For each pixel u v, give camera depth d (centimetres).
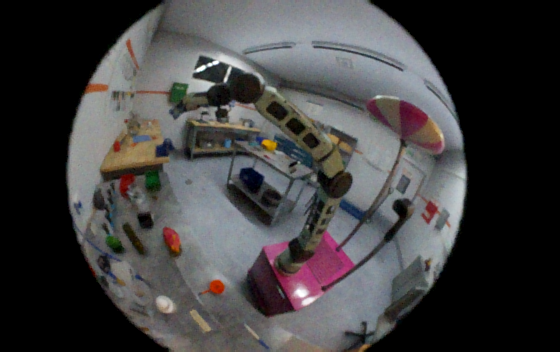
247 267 117.3
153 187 61.5
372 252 40.2
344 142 330.4
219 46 201.7
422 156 165.3
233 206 200.7
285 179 357.0
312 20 75.7
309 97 372.1
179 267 33.2
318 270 72.6
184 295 24.0
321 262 80.0
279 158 199.8
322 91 339.3
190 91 231.9
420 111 20.2
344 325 52.7
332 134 350.1
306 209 256.9
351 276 122.2
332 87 293.9
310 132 31.0
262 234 168.7
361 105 272.5
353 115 296.2
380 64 91.0
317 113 366.0
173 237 37.5
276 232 179.5
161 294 19.5
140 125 138.1
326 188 41.9
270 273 70.7
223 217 172.9
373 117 55.9
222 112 24.1
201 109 281.0
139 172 74.9
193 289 28.2
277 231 181.8
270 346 14.7
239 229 164.0
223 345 12.0
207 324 17.7
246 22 107.7
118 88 46.1
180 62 168.8
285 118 29.1
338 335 41.2
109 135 55.1
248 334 18.7
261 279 79.8
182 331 11.0
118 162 54.7
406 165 213.4
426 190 155.7
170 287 23.8
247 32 140.0
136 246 26.7
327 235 110.8
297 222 212.8
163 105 200.9
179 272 30.7
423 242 93.8
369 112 55.5
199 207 171.2
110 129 55.5
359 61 118.9
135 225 35.8
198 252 43.1
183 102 26.0
